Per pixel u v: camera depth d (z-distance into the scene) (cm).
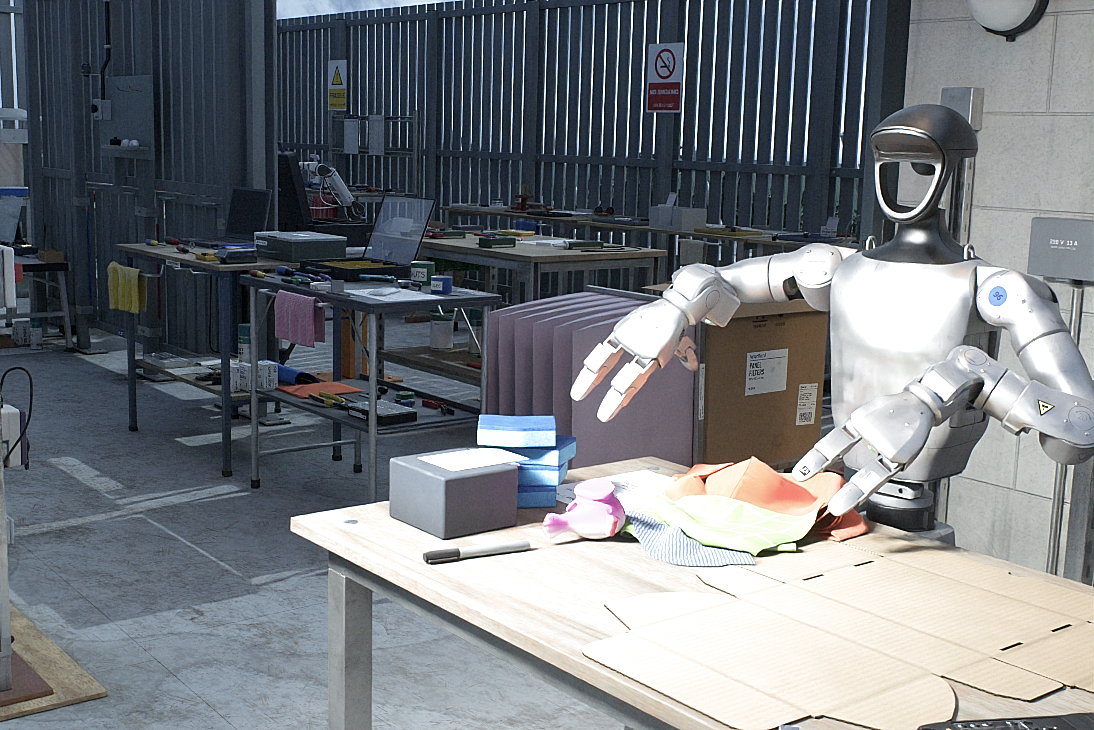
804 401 487.8
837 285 180.1
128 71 690.8
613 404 172.0
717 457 463.5
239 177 593.4
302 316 421.3
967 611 137.1
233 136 588.7
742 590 141.5
